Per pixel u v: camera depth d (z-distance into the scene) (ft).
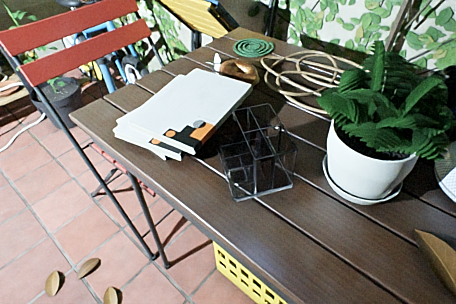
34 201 4.430
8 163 5.005
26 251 3.872
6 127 5.685
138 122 1.782
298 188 1.577
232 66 2.357
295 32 3.798
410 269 1.262
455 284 1.205
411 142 1.145
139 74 4.715
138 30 3.489
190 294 3.429
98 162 4.967
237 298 3.385
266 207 1.514
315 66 2.492
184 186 1.606
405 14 2.747
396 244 1.343
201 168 1.696
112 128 1.974
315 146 1.815
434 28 2.775
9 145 5.300
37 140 5.395
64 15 2.981
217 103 1.905
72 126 5.600
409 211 1.464
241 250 1.338
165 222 4.111
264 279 1.401
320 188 1.579
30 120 5.822
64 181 4.691
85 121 2.034
